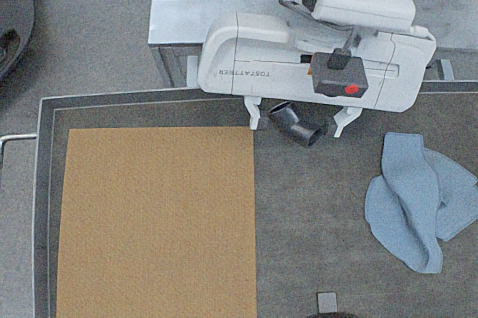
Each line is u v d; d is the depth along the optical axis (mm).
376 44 316
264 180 478
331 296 439
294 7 270
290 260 453
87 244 453
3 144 472
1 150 468
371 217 463
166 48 696
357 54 322
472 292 442
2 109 1408
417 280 447
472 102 507
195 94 490
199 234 458
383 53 321
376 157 486
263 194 473
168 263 449
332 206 470
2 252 1270
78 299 437
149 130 490
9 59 1120
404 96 352
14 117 1399
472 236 460
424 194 439
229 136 489
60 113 499
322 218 466
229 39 305
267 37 301
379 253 455
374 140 492
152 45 683
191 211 464
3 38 1074
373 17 232
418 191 439
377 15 232
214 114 499
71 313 432
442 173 471
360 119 499
